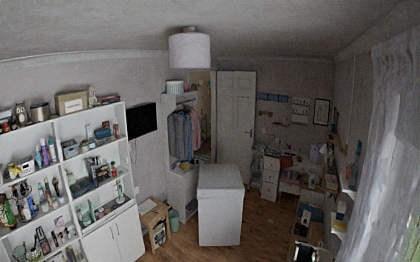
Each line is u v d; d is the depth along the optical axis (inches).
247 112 145.96
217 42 78.14
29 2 15.53
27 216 43.88
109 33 44.26
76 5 21.83
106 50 73.42
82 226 65.30
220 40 72.33
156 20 38.40
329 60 106.54
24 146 48.65
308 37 52.05
